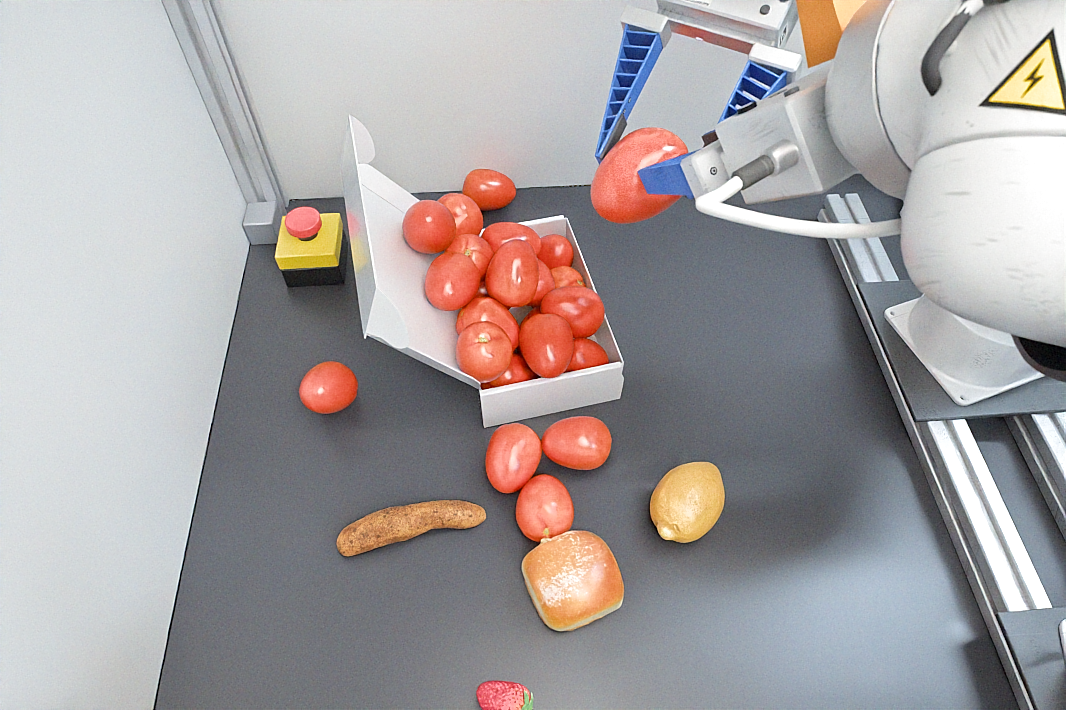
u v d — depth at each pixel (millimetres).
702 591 654
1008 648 608
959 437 700
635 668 616
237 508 699
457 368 688
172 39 708
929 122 212
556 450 691
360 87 823
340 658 620
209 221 778
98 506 536
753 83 435
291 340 817
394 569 665
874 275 821
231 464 727
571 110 869
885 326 771
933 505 701
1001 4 190
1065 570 663
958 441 700
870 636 630
